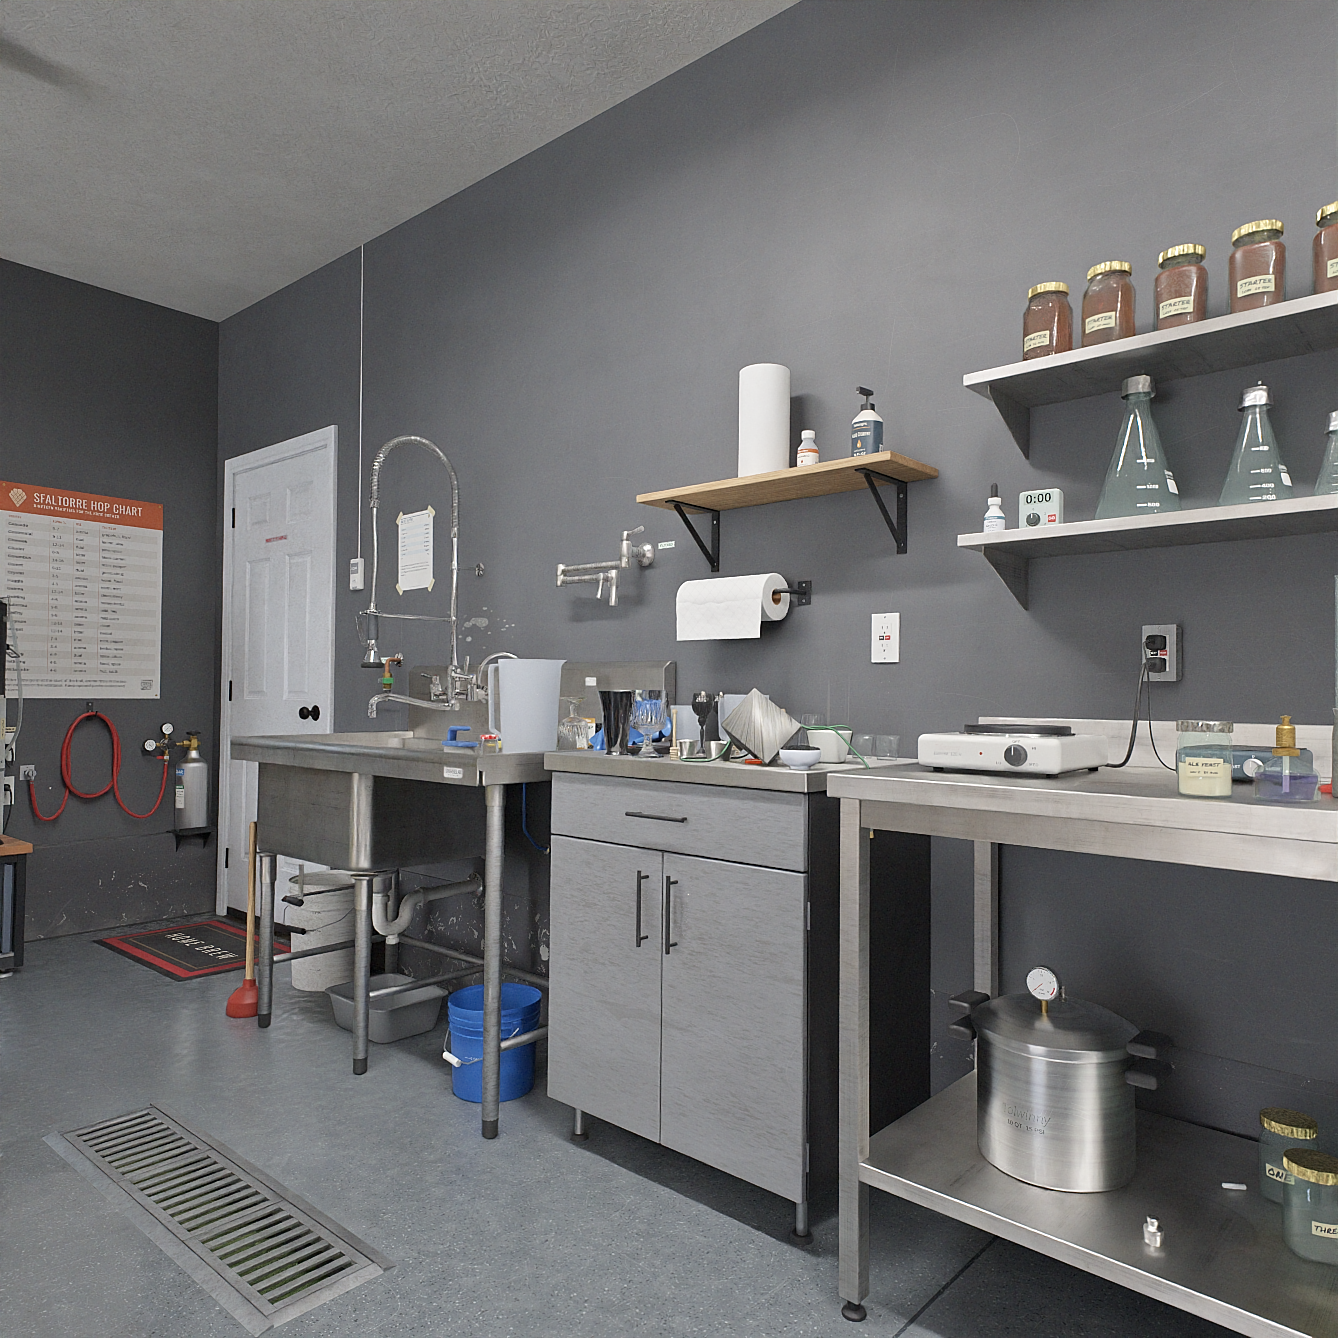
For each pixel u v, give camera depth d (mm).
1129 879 1928
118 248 3940
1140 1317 1671
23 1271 1780
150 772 4459
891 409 2296
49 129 3123
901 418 2278
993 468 2128
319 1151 2225
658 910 2061
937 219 2230
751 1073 1891
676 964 2024
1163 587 1898
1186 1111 1852
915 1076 2139
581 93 2879
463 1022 2492
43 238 3870
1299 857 1239
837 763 2052
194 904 4534
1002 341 2122
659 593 2774
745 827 1913
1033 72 2093
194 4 2546
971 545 1899
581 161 3028
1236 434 1822
